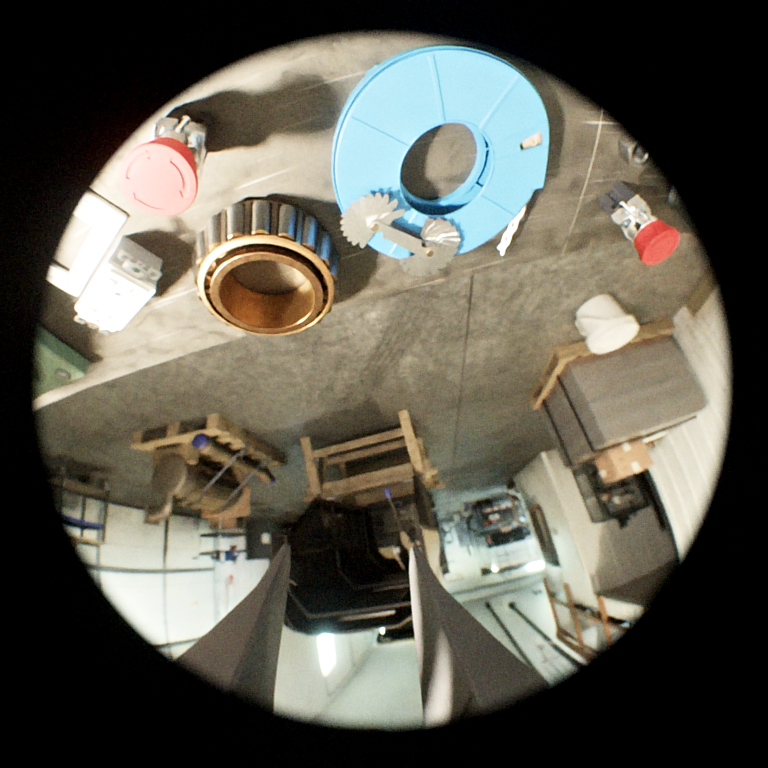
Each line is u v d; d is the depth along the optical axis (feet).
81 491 9.775
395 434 9.228
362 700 26.203
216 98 0.510
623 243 4.732
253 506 18.078
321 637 29.939
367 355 6.360
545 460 19.082
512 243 0.984
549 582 22.513
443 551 25.328
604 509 17.081
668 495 8.602
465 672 0.240
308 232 0.738
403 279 1.046
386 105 0.540
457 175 0.758
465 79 0.510
